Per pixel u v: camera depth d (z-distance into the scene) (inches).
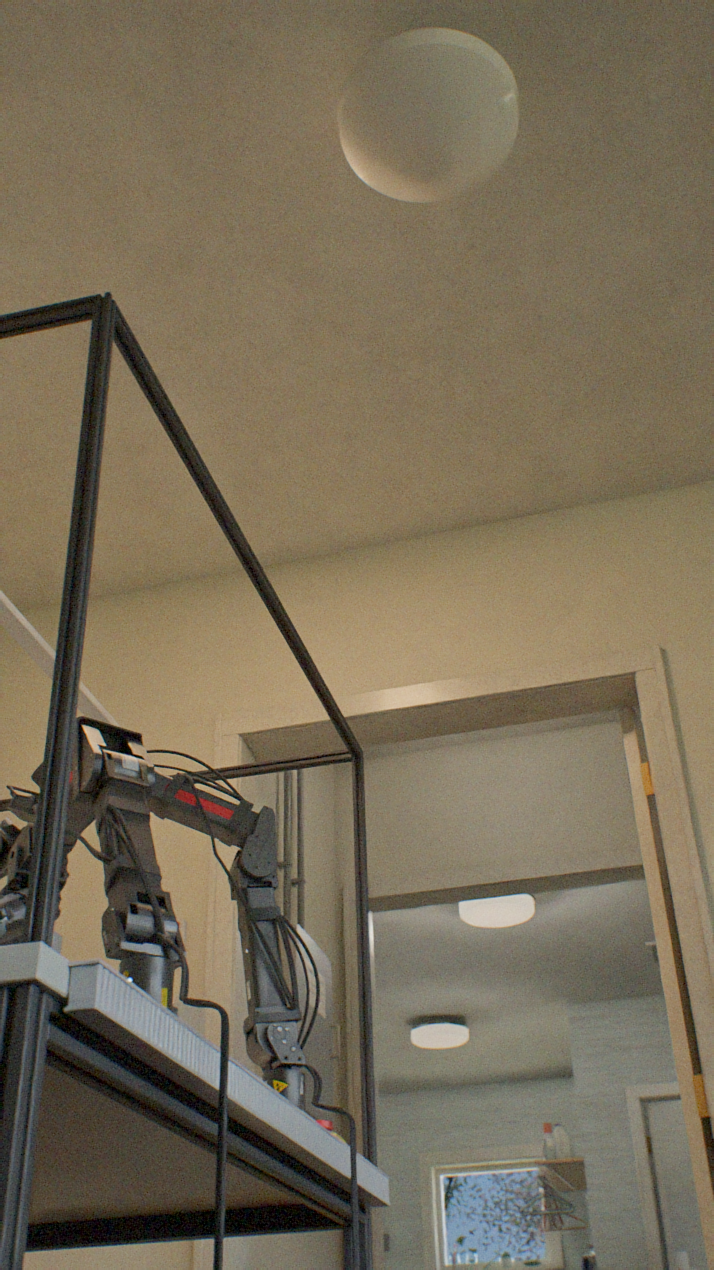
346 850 181.51
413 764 185.69
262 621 142.39
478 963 269.26
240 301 113.07
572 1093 350.33
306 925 161.51
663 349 119.47
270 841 77.82
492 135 89.75
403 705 131.22
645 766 127.30
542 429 128.22
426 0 90.47
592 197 104.86
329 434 127.93
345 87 89.00
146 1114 53.26
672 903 123.61
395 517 139.56
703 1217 106.15
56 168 101.23
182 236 107.01
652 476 134.97
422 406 124.89
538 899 238.68
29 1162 41.03
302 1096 71.37
